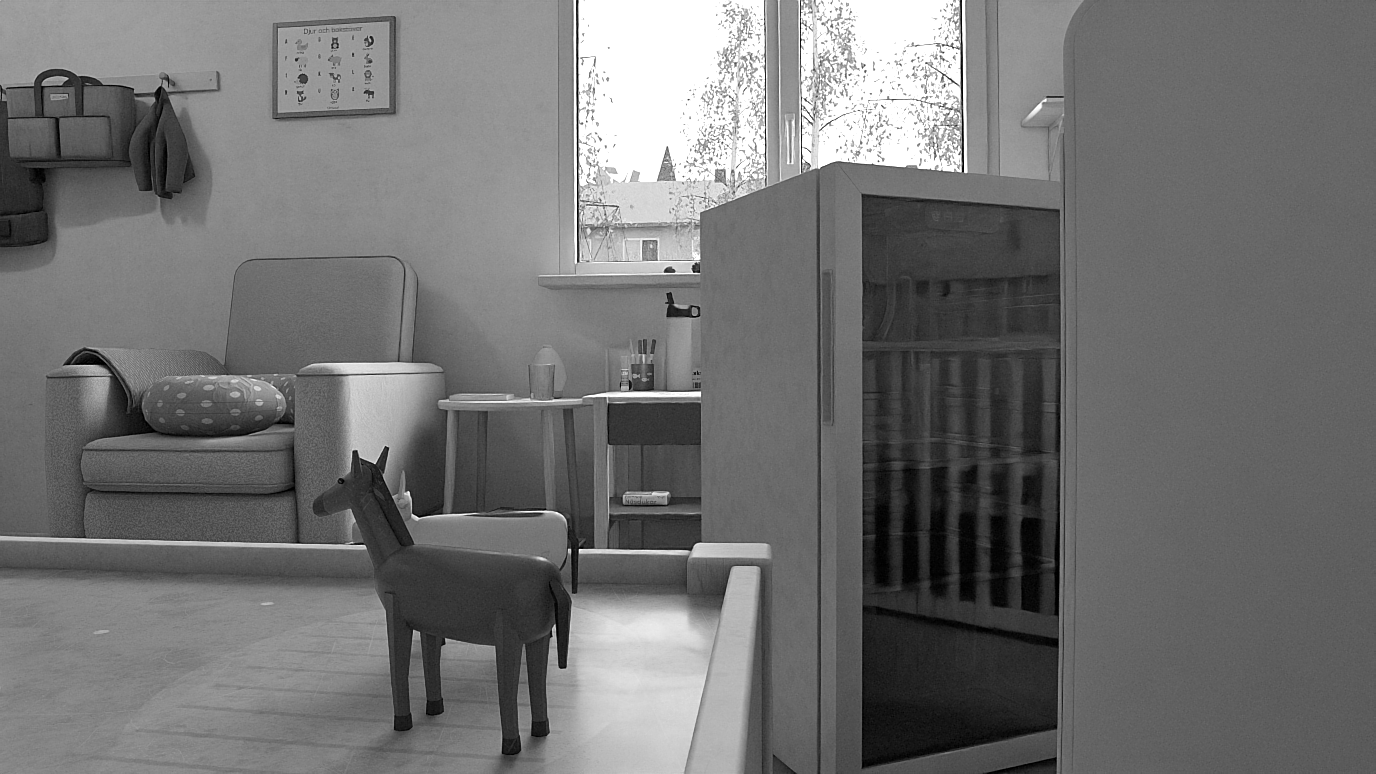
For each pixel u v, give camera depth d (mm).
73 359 2266
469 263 2895
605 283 2710
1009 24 2732
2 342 3050
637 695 388
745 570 541
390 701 381
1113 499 693
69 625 487
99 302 3014
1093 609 706
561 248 2867
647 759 324
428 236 2906
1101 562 701
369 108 2906
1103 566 700
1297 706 600
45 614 508
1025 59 2730
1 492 3059
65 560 625
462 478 2908
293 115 2926
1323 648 588
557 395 2631
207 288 2977
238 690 392
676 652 446
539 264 2874
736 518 1512
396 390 2387
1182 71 650
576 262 2882
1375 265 565
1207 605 643
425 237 2907
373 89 2904
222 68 2961
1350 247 575
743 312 1479
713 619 504
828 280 1251
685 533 2845
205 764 317
